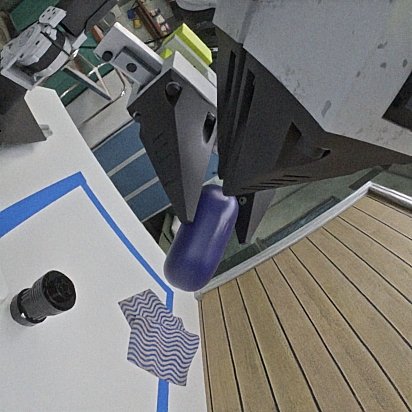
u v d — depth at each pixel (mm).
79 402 196
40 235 324
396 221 597
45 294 185
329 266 638
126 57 97
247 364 497
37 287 188
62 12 221
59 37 252
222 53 79
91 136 1856
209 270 110
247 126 63
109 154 2018
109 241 529
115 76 1723
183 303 713
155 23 1888
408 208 598
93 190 582
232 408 396
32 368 175
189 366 452
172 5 205
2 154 305
